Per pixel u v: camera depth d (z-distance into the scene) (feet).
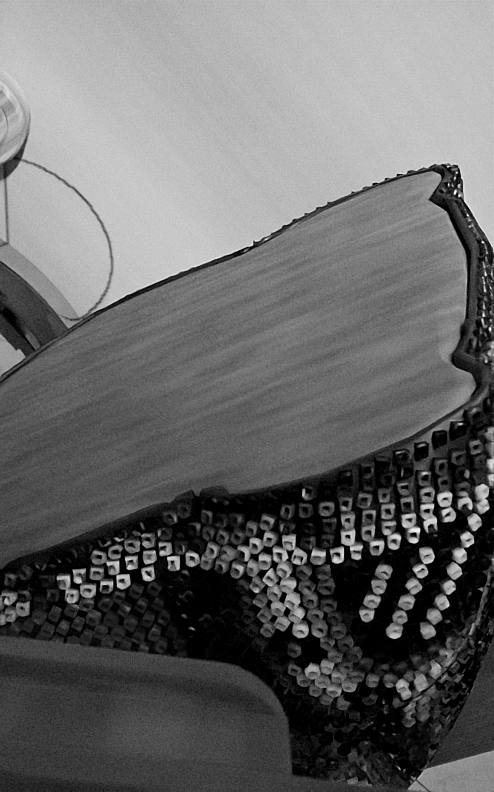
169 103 1.054
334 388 0.456
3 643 0.245
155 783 0.198
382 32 0.981
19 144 1.077
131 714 0.231
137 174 1.108
